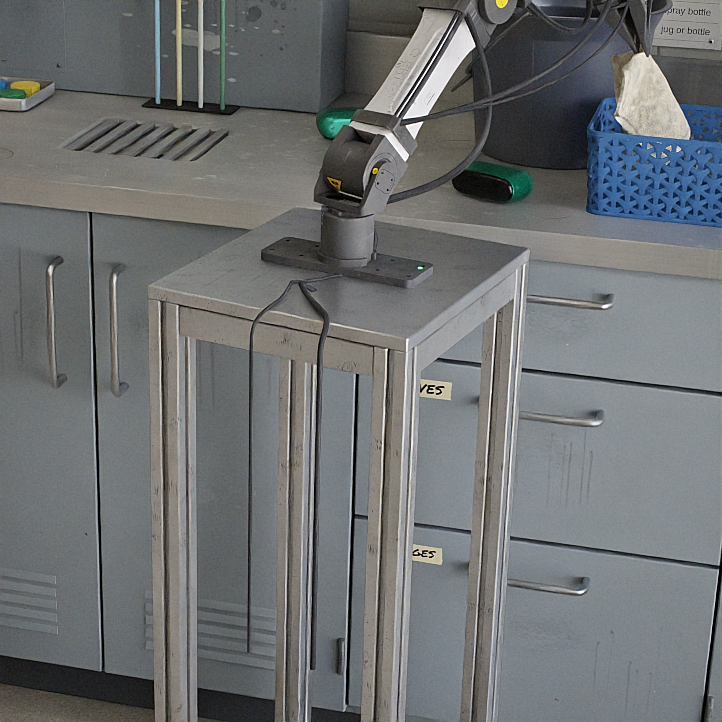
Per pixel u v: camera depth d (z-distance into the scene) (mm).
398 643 2055
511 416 2259
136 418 2587
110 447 2616
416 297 2024
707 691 2524
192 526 2160
